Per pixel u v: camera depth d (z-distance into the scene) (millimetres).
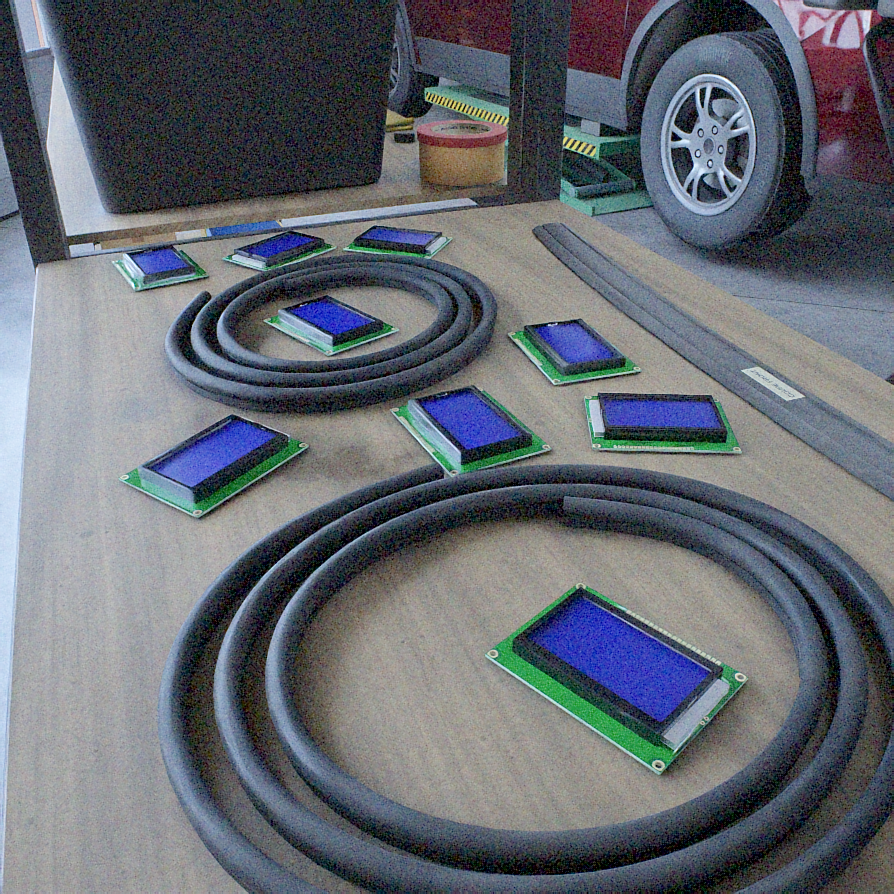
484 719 360
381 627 408
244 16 929
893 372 2195
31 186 823
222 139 996
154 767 339
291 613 392
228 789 331
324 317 707
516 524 477
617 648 382
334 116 1032
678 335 679
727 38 2557
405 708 365
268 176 1043
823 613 395
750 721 357
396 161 1211
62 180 1148
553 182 1026
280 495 502
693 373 634
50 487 511
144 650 395
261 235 925
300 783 333
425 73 4536
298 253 853
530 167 1024
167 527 476
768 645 395
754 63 2482
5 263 2976
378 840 312
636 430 542
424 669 384
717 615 412
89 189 1104
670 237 3147
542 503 479
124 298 772
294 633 385
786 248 3041
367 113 1046
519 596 426
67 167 1212
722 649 393
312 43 973
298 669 385
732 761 340
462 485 485
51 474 523
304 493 504
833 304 2591
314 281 771
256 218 1003
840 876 296
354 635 403
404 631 405
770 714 360
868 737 348
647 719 344
